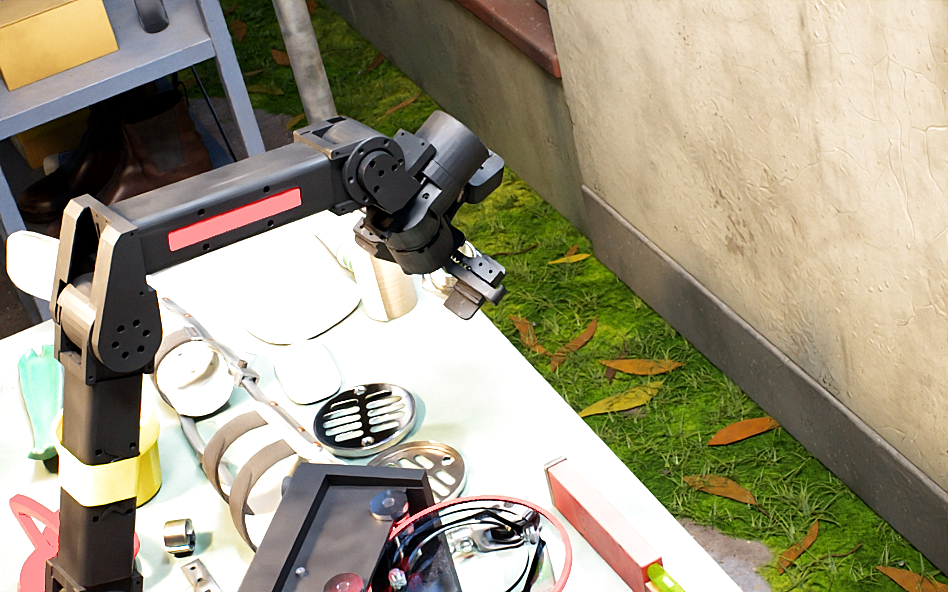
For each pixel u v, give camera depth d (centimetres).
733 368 300.8
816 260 257.5
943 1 201.8
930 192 221.1
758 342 286.8
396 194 155.4
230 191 146.9
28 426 201.3
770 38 243.0
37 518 172.4
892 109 221.4
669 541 166.0
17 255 206.8
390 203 155.3
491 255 349.7
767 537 273.6
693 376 306.8
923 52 209.8
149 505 185.6
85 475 147.9
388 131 398.6
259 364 201.9
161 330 145.1
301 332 203.4
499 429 184.1
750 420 295.1
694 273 301.6
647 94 289.1
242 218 148.2
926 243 227.0
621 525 161.6
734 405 300.0
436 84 398.1
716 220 284.3
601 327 324.8
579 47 307.7
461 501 148.4
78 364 145.4
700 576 161.6
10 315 368.6
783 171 255.6
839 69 229.3
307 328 203.8
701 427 297.2
